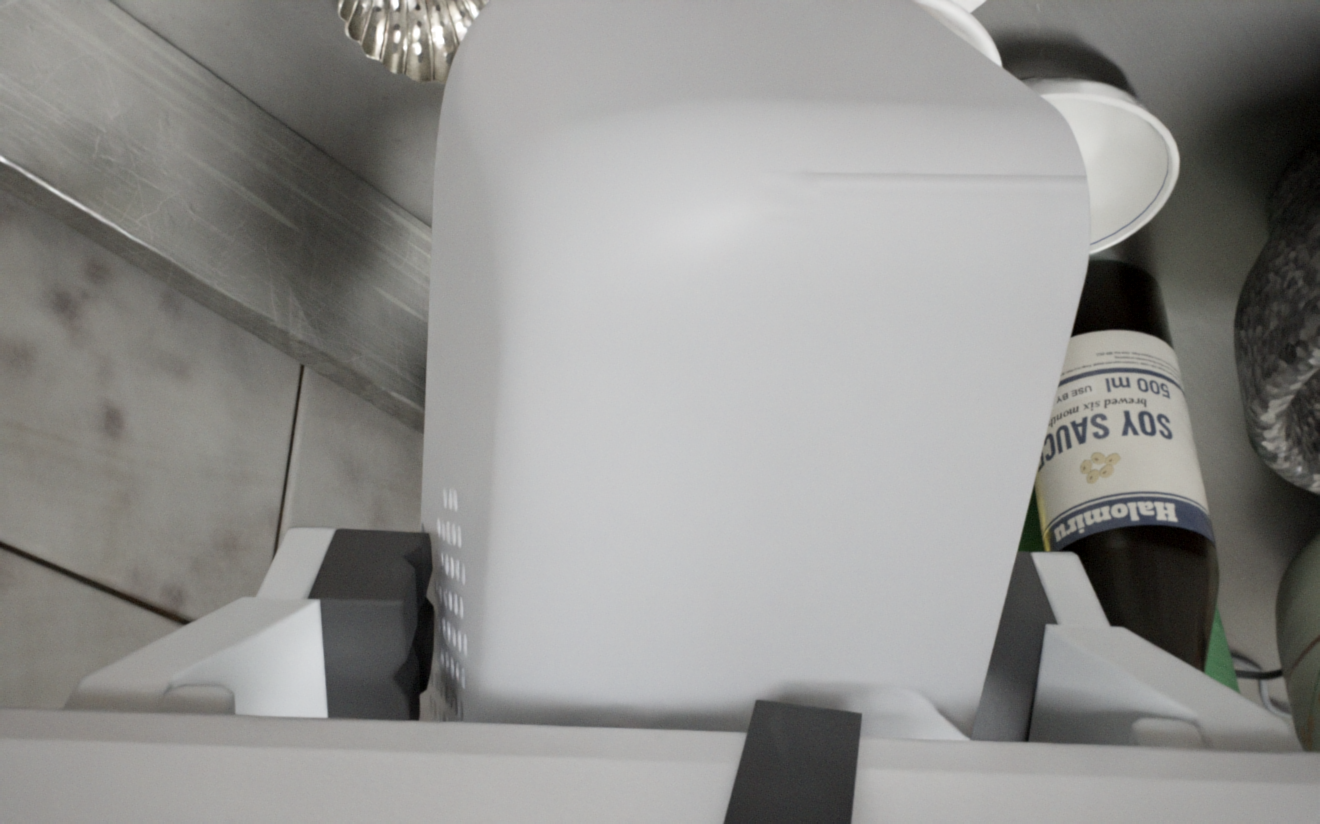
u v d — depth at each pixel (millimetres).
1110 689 148
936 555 137
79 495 526
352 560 163
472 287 145
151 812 112
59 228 557
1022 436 133
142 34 583
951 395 129
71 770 116
